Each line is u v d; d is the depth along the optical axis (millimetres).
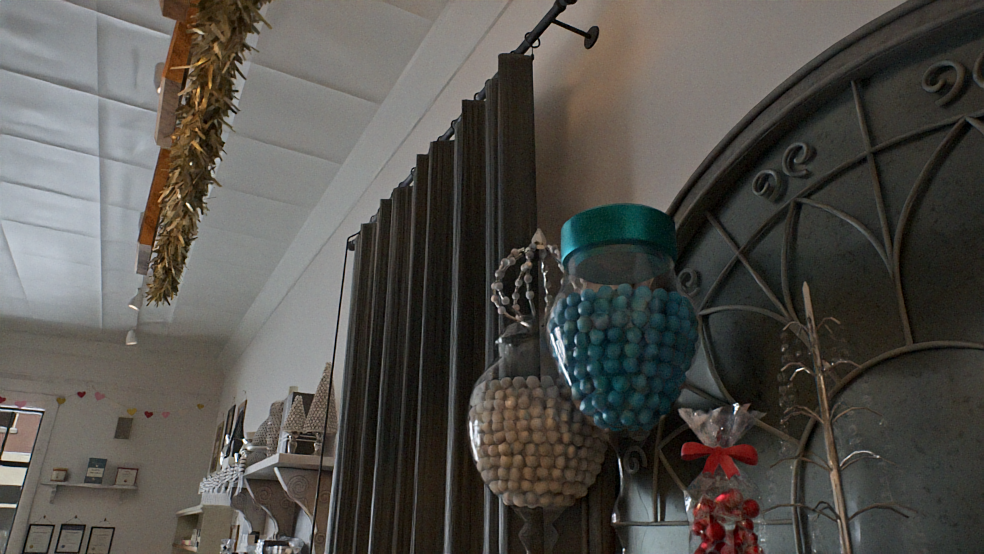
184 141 797
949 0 815
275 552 2723
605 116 1538
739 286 1055
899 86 881
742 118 1071
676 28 1366
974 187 772
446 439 1710
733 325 1050
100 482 6440
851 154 924
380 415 2036
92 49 2679
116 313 5904
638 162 1389
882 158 882
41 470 6352
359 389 2353
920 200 825
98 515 6454
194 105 852
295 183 3651
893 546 771
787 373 945
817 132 982
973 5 780
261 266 4792
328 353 3419
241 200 3855
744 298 1041
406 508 1730
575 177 1602
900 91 878
